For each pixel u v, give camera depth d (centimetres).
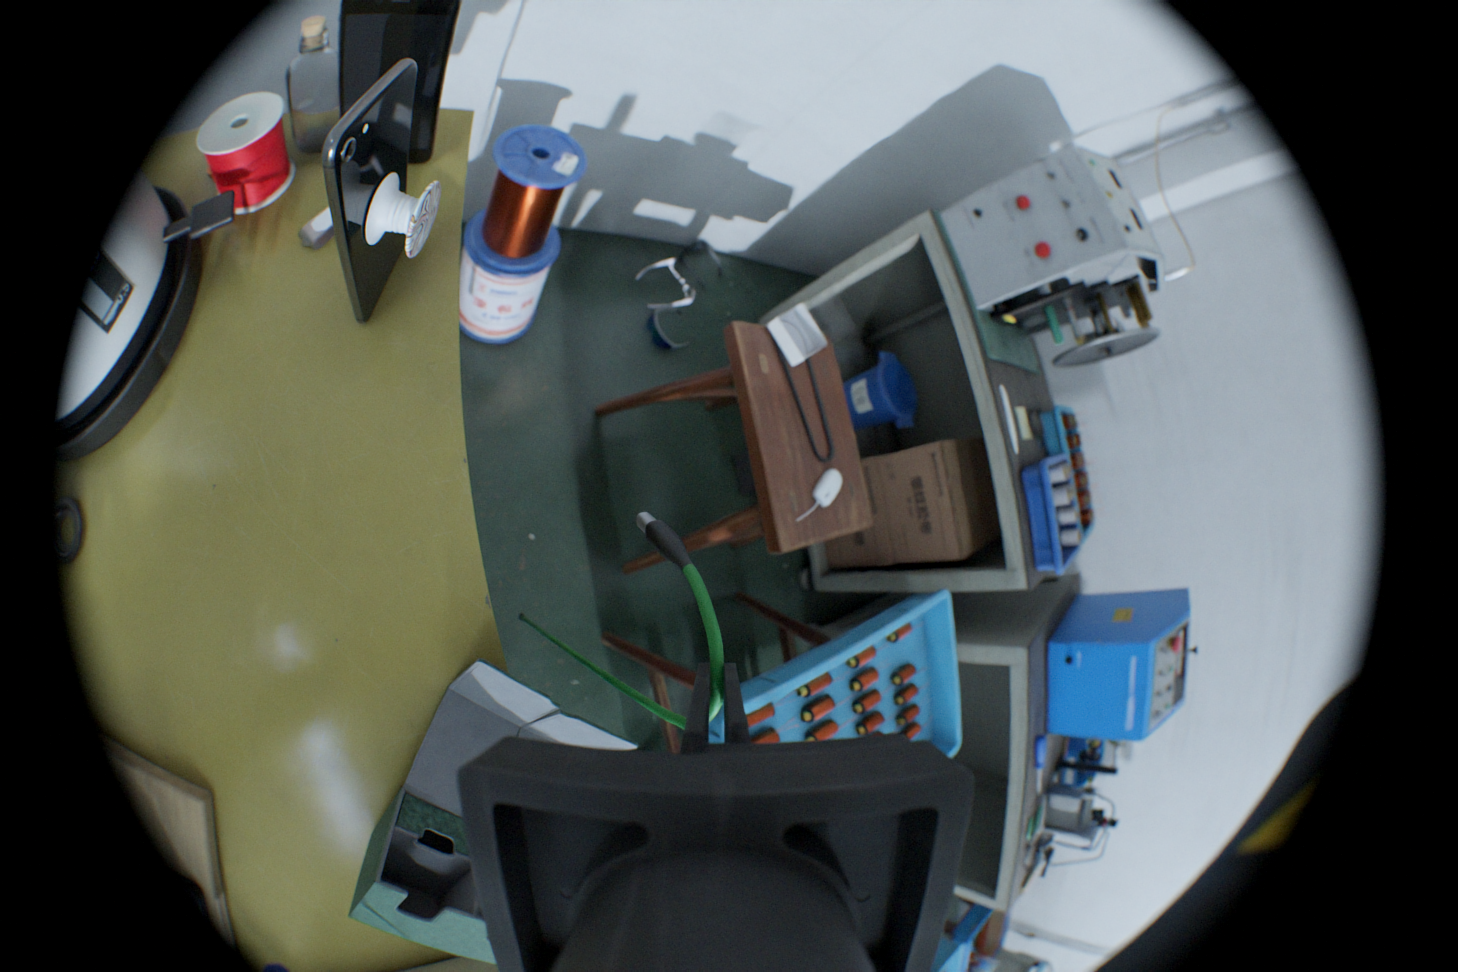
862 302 129.8
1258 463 77.2
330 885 12.3
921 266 107.8
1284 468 68.3
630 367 114.6
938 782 6.5
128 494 9.7
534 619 91.8
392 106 10.0
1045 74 57.1
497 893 6.0
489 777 6.5
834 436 76.9
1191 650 64.5
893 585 107.4
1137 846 102.6
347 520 17.9
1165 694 61.0
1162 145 64.9
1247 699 76.1
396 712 17.6
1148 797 104.8
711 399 101.3
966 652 87.9
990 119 77.2
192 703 10.6
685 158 91.2
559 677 92.5
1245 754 71.3
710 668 16.1
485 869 6.1
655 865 5.9
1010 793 76.7
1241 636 82.3
